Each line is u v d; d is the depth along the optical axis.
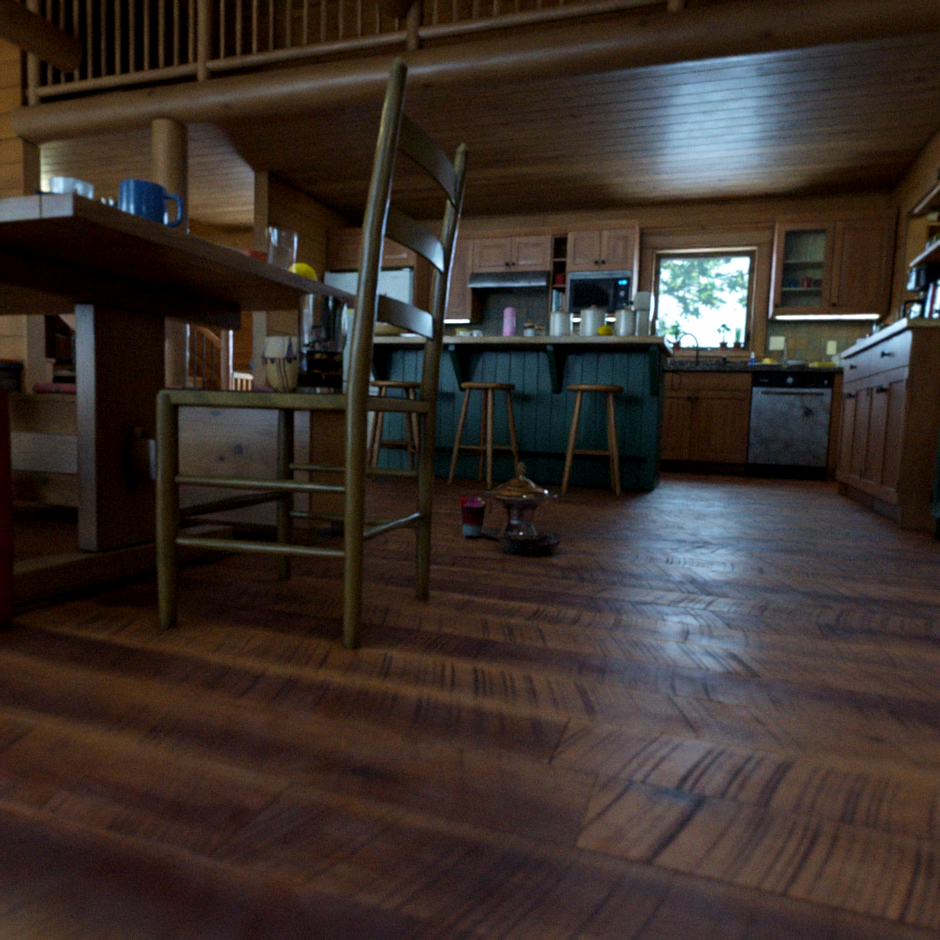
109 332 1.607
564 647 1.323
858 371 4.058
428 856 0.684
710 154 5.238
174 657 1.201
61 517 2.610
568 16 4.003
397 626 1.419
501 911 0.612
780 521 3.180
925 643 1.425
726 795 0.815
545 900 0.628
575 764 0.876
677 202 6.406
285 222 6.227
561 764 0.875
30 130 5.237
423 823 0.739
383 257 6.730
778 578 1.987
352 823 0.735
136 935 0.570
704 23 3.667
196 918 0.591
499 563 2.060
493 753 0.898
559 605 1.620
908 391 3.032
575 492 4.130
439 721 0.986
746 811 0.783
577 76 4.029
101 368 1.592
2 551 1.295
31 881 0.629
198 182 6.311
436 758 0.880
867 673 1.239
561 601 1.656
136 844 0.687
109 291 1.588
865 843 0.730
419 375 4.825
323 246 6.845
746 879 0.666
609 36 3.824
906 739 0.979
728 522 3.087
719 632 1.452
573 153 5.311
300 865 0.664
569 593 1.734
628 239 6.215
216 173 6.045
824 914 0.622
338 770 0.842
